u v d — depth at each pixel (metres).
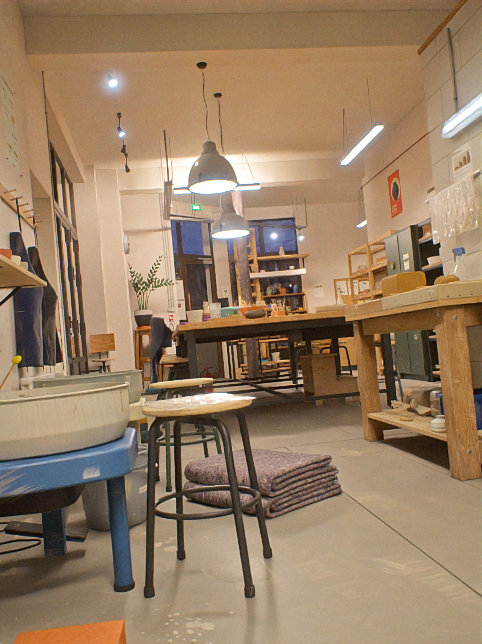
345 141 8.649
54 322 4.170
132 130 7.462
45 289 4.152
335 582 1.501
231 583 1.556
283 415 4.969
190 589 1.542
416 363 7.000
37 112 5.104
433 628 1.226
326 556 1.684
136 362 9.777
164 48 4.944
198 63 5.185
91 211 8.619
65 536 1.847
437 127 3.567
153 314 10.402
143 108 6.825
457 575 1.475
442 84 3.464
